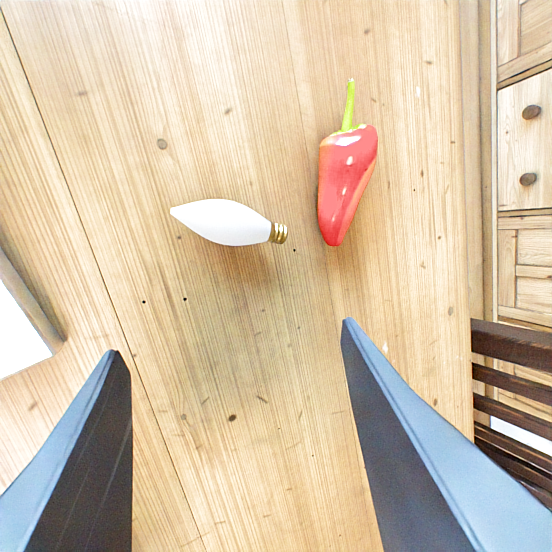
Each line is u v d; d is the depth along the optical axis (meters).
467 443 0.056
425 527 0.057
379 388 0.068
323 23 0.186
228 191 0.179
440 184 0.252
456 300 0.287
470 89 1.276
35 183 0.140
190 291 0.179
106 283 0.160
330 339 0.230
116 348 0.167
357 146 0.169
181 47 0.156
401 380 0.068
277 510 0.236
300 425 0.231
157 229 0.166
